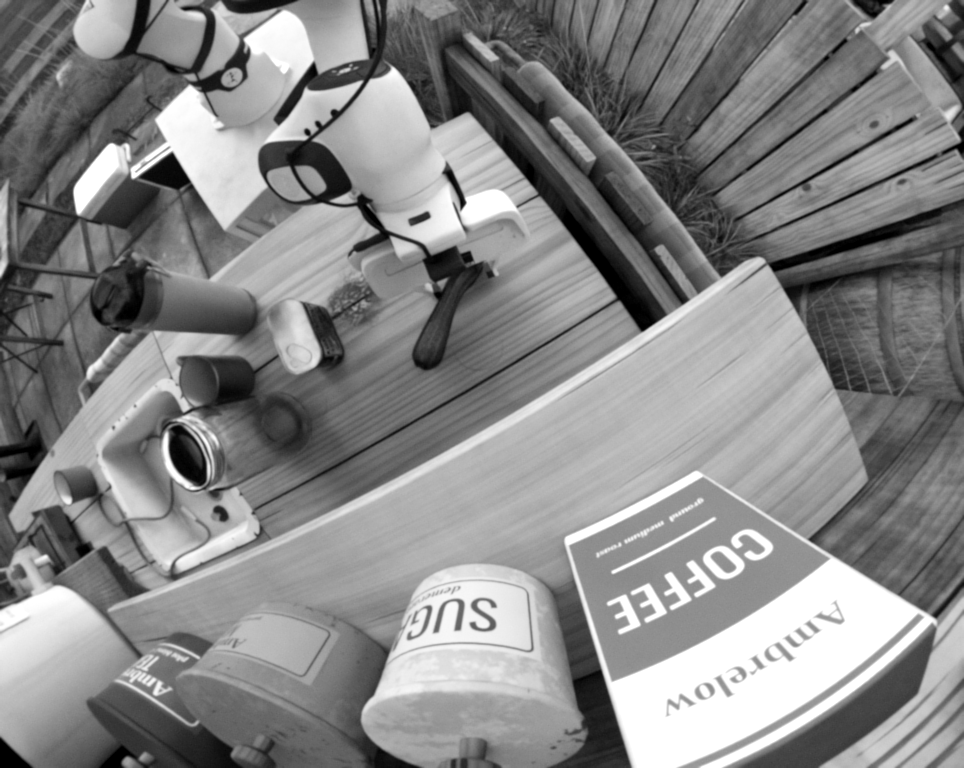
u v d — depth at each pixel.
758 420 0.176
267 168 0.291
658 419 0.176
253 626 0.134
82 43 0.179
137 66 1.519
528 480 0.173
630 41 1.116
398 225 0.338
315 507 0.496
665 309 0.473
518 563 0.170
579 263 0.526
